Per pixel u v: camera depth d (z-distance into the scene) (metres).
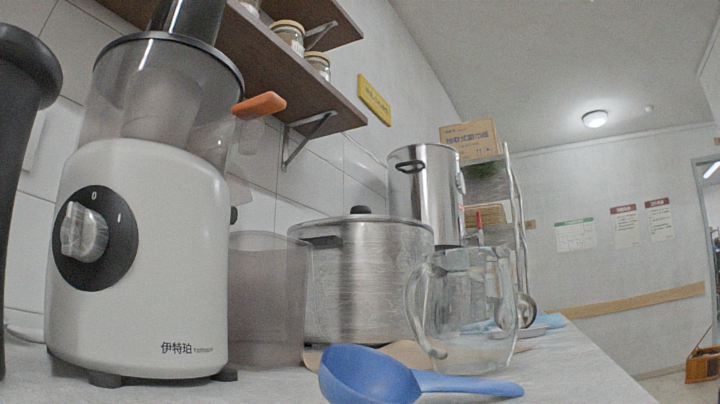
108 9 0.476
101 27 0.467
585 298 3.136
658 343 2.627
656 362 2.577
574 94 2.710
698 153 2.837
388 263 0.598
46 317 0.190
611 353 2.848
